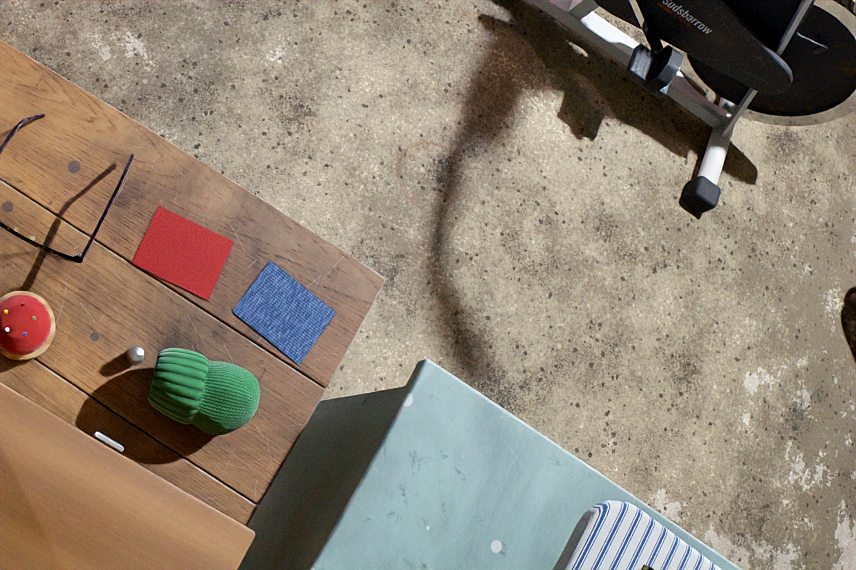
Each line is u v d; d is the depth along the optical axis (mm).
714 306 1571
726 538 1444
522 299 1590
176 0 1774
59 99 913
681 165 1655
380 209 1645
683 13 1408
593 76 1714
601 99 1699
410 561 696
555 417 1526
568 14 1684
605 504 614
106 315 851
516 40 1739
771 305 1567
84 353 842
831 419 1494
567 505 702
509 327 1576
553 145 1673
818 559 1418
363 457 792
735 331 1555
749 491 1466
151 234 870
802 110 1441
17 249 871
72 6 1775
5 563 669
